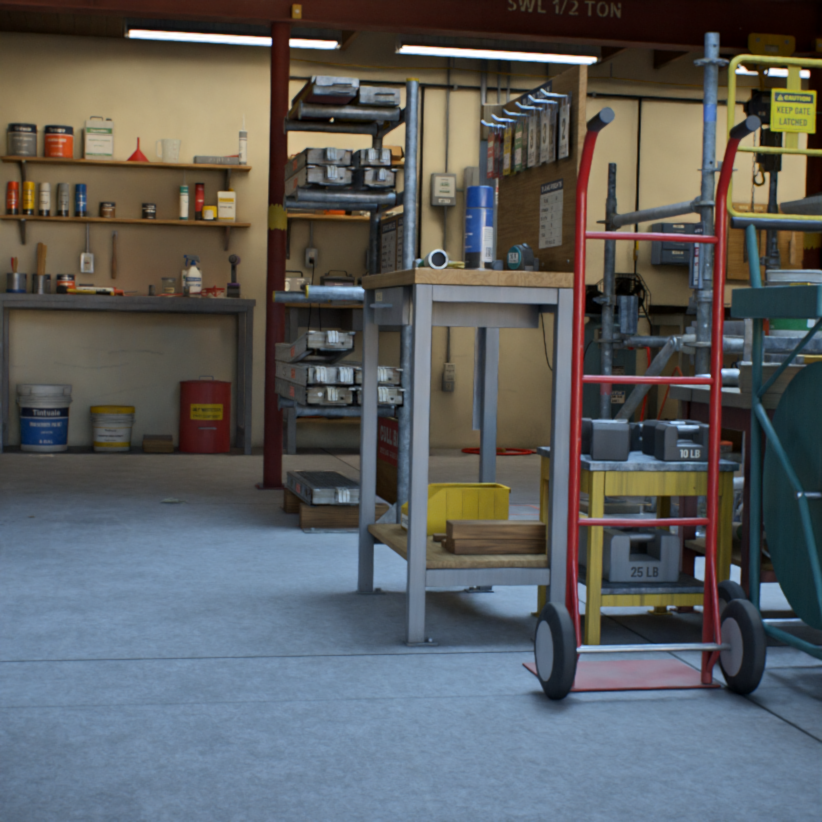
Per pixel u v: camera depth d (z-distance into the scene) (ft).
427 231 31.660
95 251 30.364
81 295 28.430
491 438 14.547
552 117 12.645
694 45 24.213
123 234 30.453
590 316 31.124
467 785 8.433
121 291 29.256
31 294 28.251
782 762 9.015
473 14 23.723
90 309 30.252
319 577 15.287
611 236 10.533
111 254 30.429
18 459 27.264
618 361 31.096
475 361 14.692
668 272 32.741
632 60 32.319
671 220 32.689
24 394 28.868
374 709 10.066
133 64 30.303
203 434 29.469
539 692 10.642
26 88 29.926
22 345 30.189
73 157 30.177
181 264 30.711
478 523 12.629
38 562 15.800
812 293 10.170
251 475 25.377
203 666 11.206
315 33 28.772
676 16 24.371
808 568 11.023
